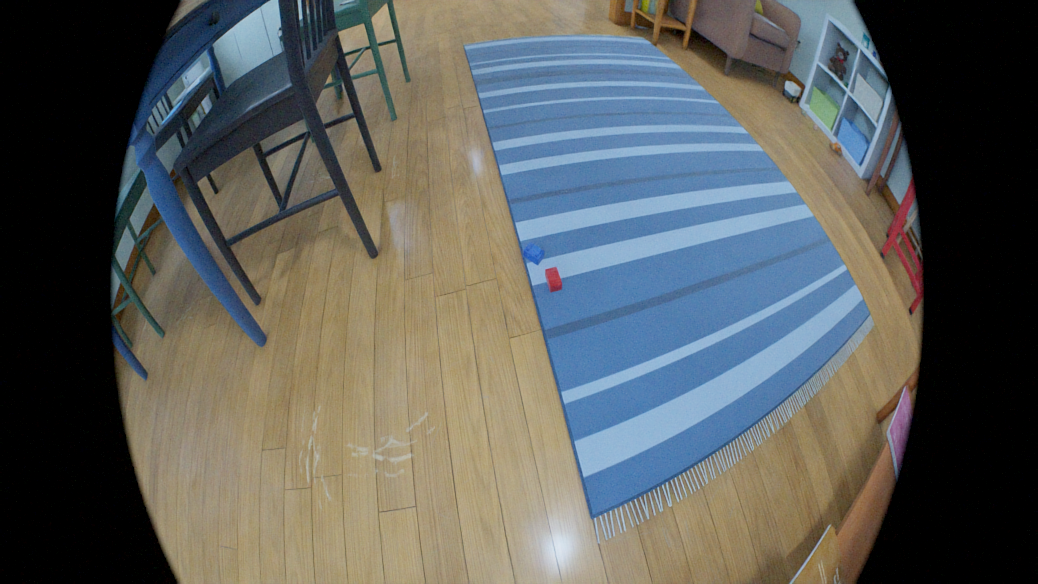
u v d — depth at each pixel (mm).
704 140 1187
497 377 670
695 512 507
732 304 748
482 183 1002
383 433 602
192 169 452
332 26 687
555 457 583
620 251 841
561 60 1578
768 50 1564
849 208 1059
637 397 633
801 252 858
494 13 2220
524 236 869
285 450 563
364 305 765
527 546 500
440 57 1662
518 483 559
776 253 850
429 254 849
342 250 866
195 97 880
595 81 1432
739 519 484
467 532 512
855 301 742
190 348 676
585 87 1386
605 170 1031
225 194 1106
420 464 574
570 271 806
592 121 1207
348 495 531
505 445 596
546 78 1433
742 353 672
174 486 445
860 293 761
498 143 1114
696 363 666
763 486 509
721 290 773
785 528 450
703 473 542
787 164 1181
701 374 652
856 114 1353
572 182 993
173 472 464
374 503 529
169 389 591
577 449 584
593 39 1828
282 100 486
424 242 872
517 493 549
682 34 2209
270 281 812
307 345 703
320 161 1138
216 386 622
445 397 646
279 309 759
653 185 997
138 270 892
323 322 738
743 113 1422
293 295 784
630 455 572
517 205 935
